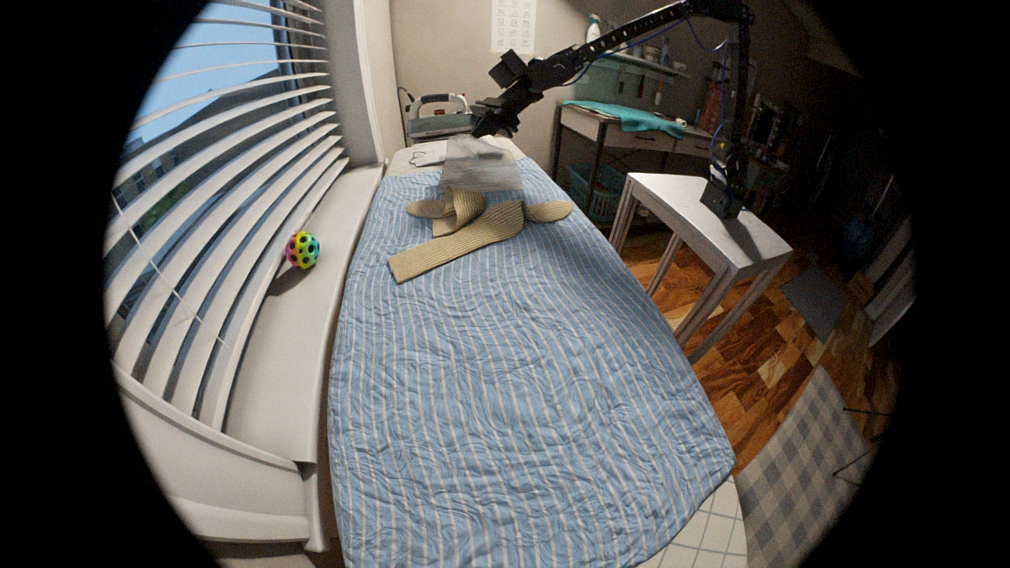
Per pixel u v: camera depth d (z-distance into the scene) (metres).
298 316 0.318
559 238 0.361
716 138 1.335
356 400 0.188
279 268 0.394
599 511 0.134
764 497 0.547
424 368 0.218
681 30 1.184
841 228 3.105
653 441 0.169
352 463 0.147
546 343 0.241
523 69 0.403
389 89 1.023
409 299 0.276
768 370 1.022
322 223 0.506
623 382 0.210
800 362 1.013
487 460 0.165
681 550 0.099
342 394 0.190
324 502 0.177
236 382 0.223
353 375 0.204
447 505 0.138
